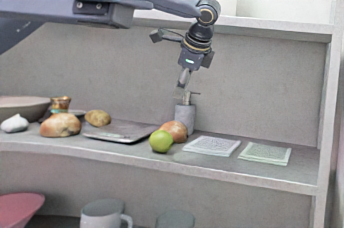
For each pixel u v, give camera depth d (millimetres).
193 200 1193
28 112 1063
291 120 1141
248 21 803
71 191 1271
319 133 1100
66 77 1284
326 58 1100
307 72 1135
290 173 838
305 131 1133
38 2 338
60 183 1279
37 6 337
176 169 827
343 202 835
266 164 888
